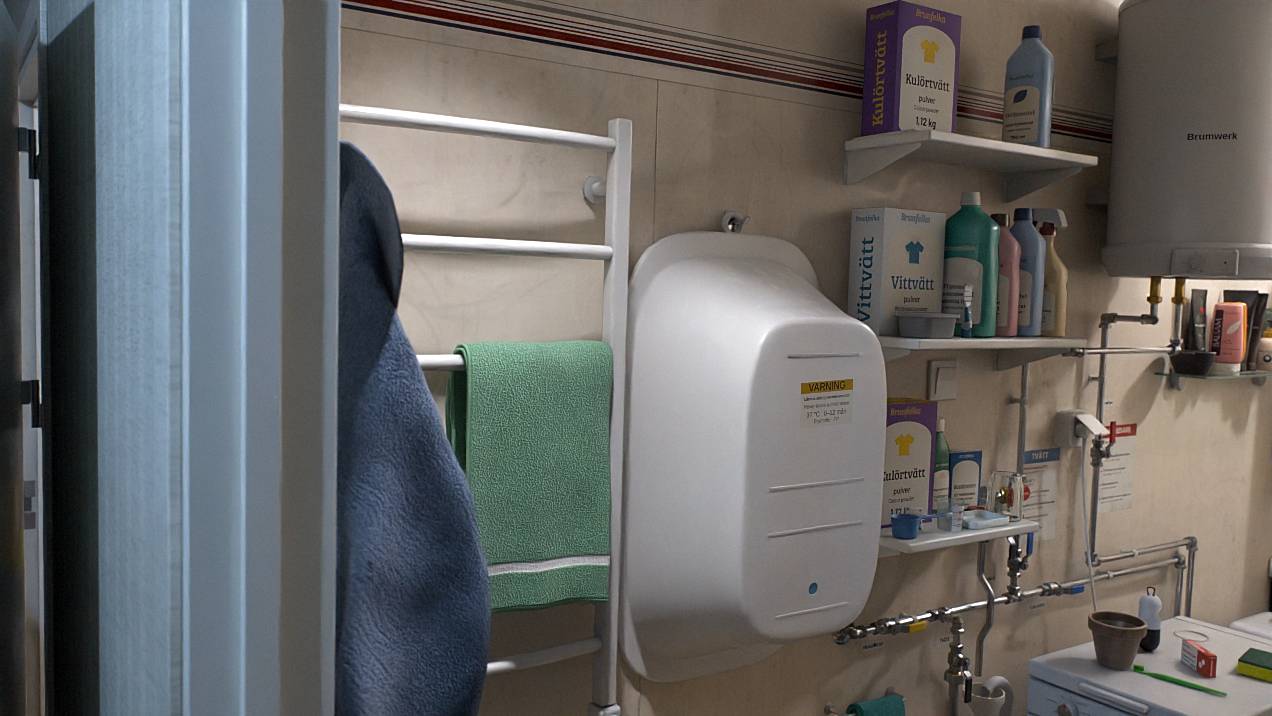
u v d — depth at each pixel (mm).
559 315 1603
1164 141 2125
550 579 1488
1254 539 2903
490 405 1420
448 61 1470
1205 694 2038
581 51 1589
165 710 896
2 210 1633
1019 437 2226
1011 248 1971
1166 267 2132
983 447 2204
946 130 1910
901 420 1914
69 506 1651
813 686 1973
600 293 1641
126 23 1093
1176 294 2325
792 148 1842
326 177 900
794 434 1566
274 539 887
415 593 1068
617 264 1554
